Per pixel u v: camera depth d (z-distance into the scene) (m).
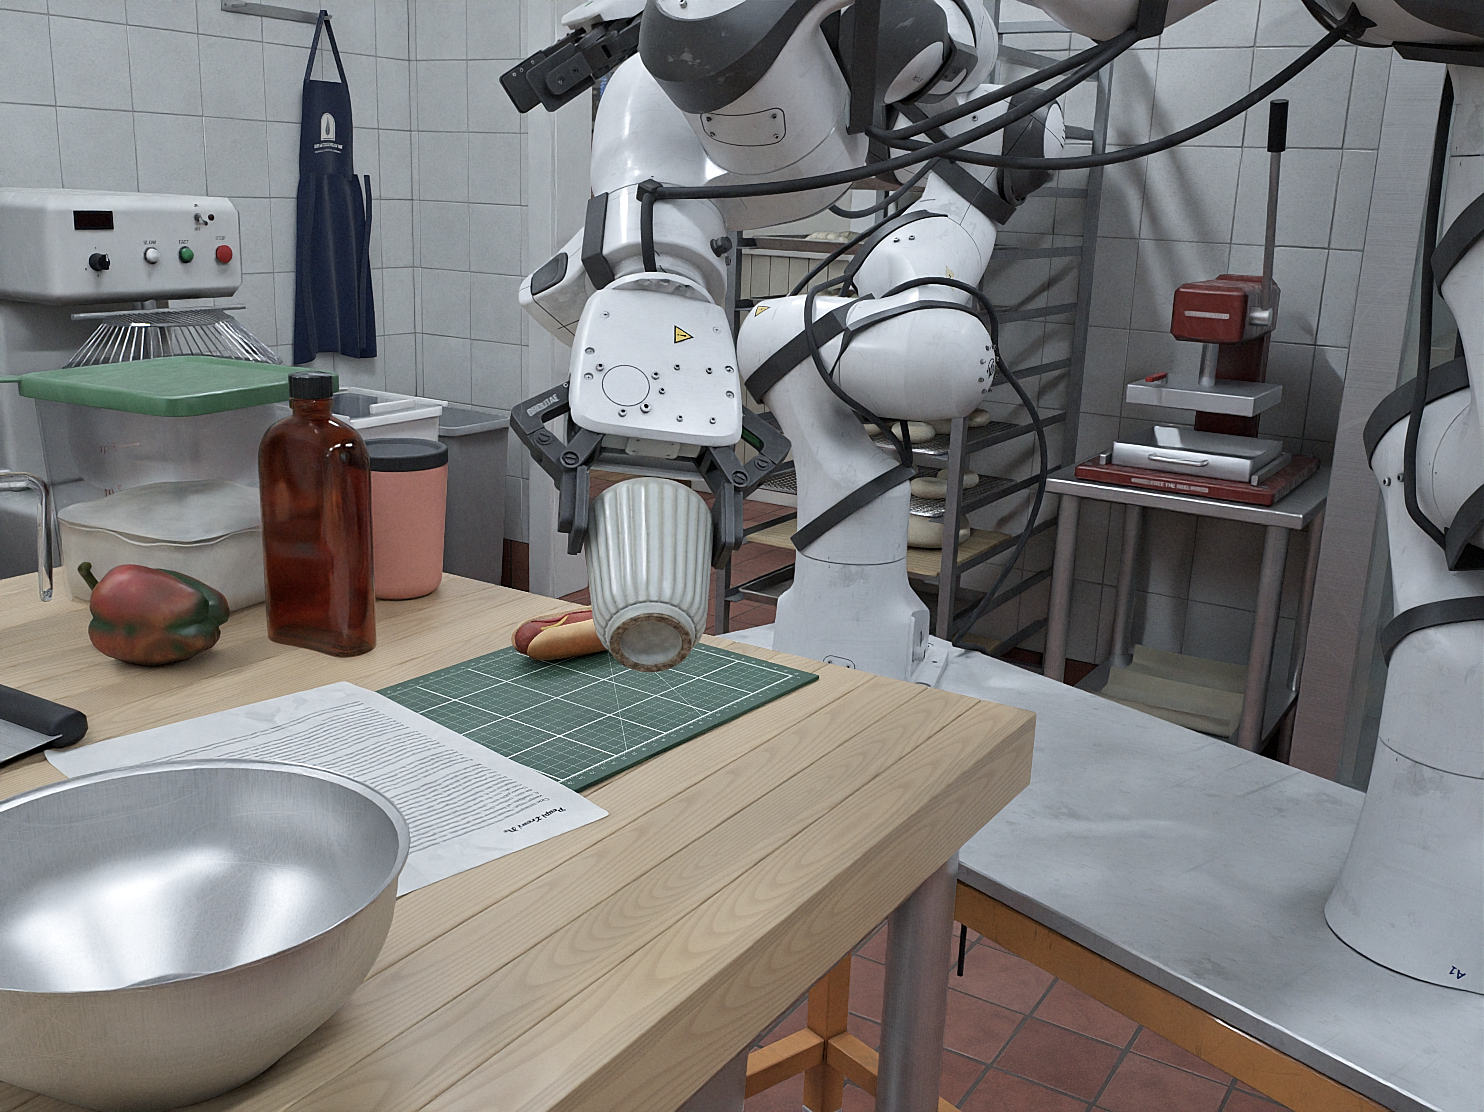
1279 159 2.537
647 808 0.829
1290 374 3.034
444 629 1.139
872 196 3.455
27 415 2.911
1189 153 3.056
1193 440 2.930
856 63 0.810
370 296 4.158
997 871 1.044
